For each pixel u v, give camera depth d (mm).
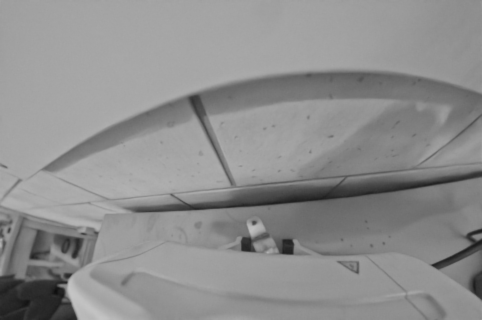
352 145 90
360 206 131
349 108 62
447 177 125
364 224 122
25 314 119
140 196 198
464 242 67
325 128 78
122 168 118
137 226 189
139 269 62
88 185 151
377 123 68
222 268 66
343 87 52
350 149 94
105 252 181
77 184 147
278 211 153
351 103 59
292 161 113
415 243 95
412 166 109
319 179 146
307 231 136
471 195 79
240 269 65
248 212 161
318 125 76
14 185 147
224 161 118
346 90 53
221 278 58
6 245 378
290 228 142
